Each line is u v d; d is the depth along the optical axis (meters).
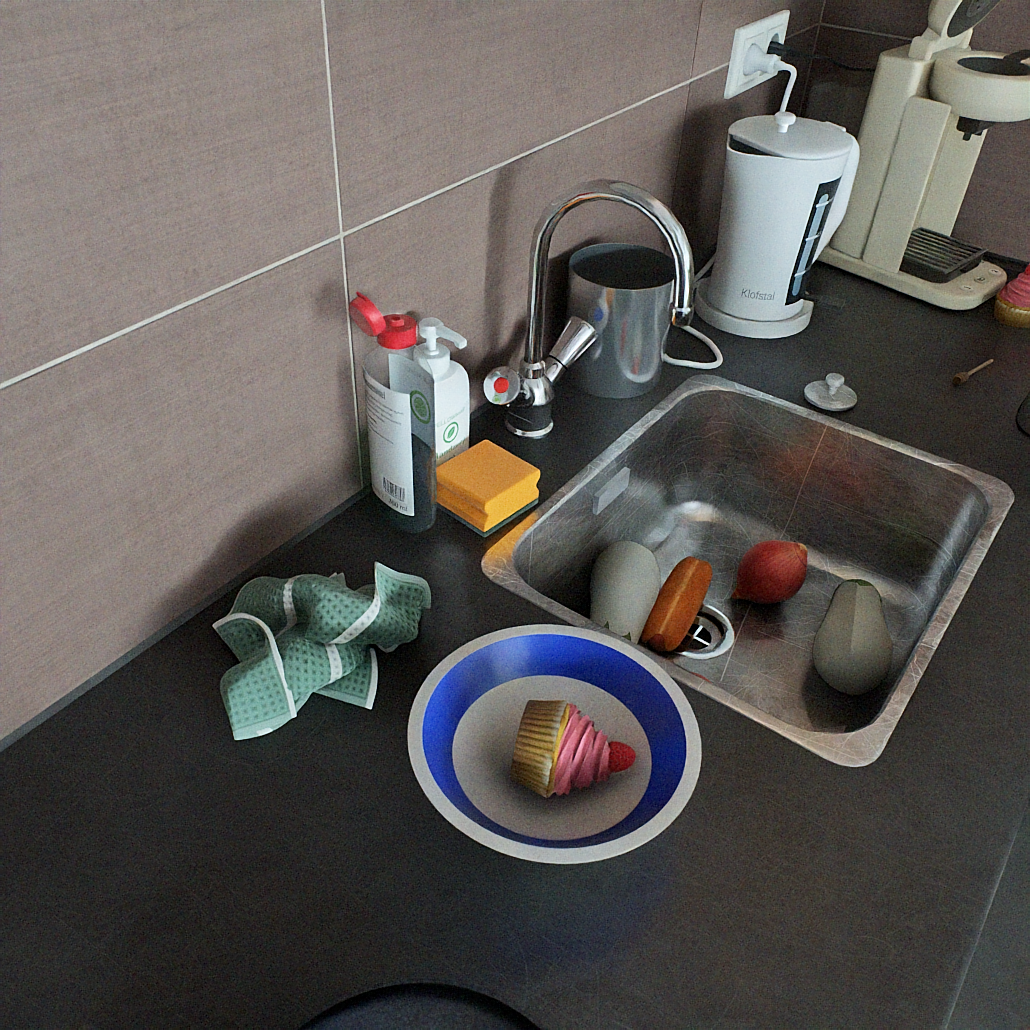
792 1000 0.565
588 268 1.085
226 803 0.657
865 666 0.925
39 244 0.559
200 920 0.592
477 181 0.877
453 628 0.792
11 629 0.655
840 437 1.045
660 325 1.031
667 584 1.049
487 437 1.009
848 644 0.931
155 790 0.664
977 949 1.479
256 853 0.629
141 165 0.592
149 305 0.639
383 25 0.707
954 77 1.134
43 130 0.533
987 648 0.792
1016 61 1.176
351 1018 0.540
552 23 0.872
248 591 0.777
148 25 0.558
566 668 0.694
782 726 0.721
